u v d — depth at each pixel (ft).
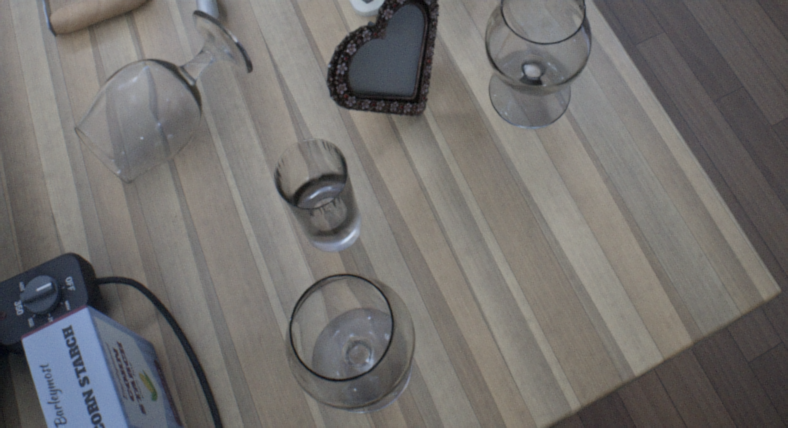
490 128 2.542
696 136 5.715
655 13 6.260
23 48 2.671
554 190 2.436
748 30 6.187
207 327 2.206
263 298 2.253
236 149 2.493
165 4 2.772
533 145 2.513
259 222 2.371
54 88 2.593
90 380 1.689
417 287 2.278
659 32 6.170
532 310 2.247
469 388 2.134
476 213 2.396
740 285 2.285
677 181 2.454
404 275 2.295
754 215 5.407
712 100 5.867
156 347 2.172
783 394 4.790
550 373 2.156
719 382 4.833
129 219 2.366
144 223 2.361
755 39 6.145
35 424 2.050
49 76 2.616
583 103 2.592
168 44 2.688
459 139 2.521
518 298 2.264
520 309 2.248
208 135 2.516
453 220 2.384
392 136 2.524
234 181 2.437
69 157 2.466
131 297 2.243
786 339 4.968
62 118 2.536
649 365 2.168
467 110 2.574
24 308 2.073
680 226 2.378
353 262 2.313
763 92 5.905
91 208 2.381
